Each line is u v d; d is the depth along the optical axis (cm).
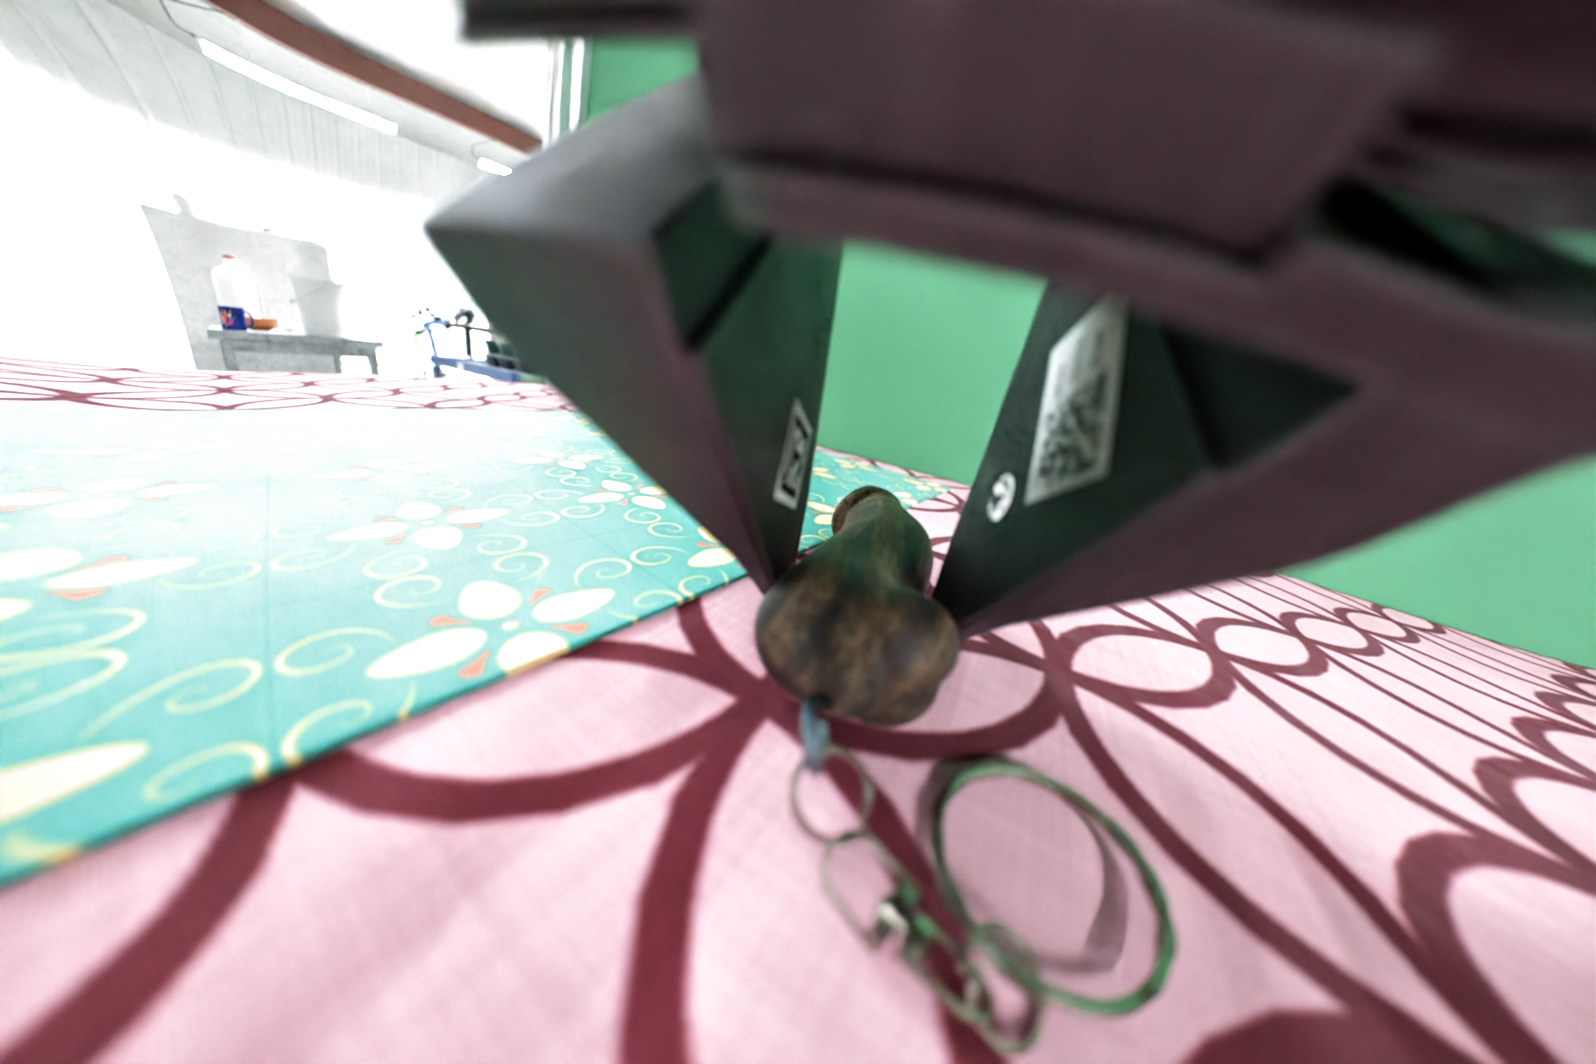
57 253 317.4
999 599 5.6
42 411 12.2
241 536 7.6
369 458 14.0
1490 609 18.1
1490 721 9.6
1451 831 5.6
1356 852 5.2
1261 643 12.6
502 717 5.4
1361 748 7.7
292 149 358.3
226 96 310.3
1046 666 9.3
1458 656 14.8
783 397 5.4
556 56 39.7
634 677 6.7
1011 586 5.4
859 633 5.6
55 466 8.6
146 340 318.0
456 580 8.0
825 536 14.7
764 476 5.3
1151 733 7.5
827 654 5.5
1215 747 7.3
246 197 343.2
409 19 247.8
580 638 7.2
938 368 31.9
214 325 157.6
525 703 5.7
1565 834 5.9
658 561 10.6
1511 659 15.7
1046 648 10.1
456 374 593.9
